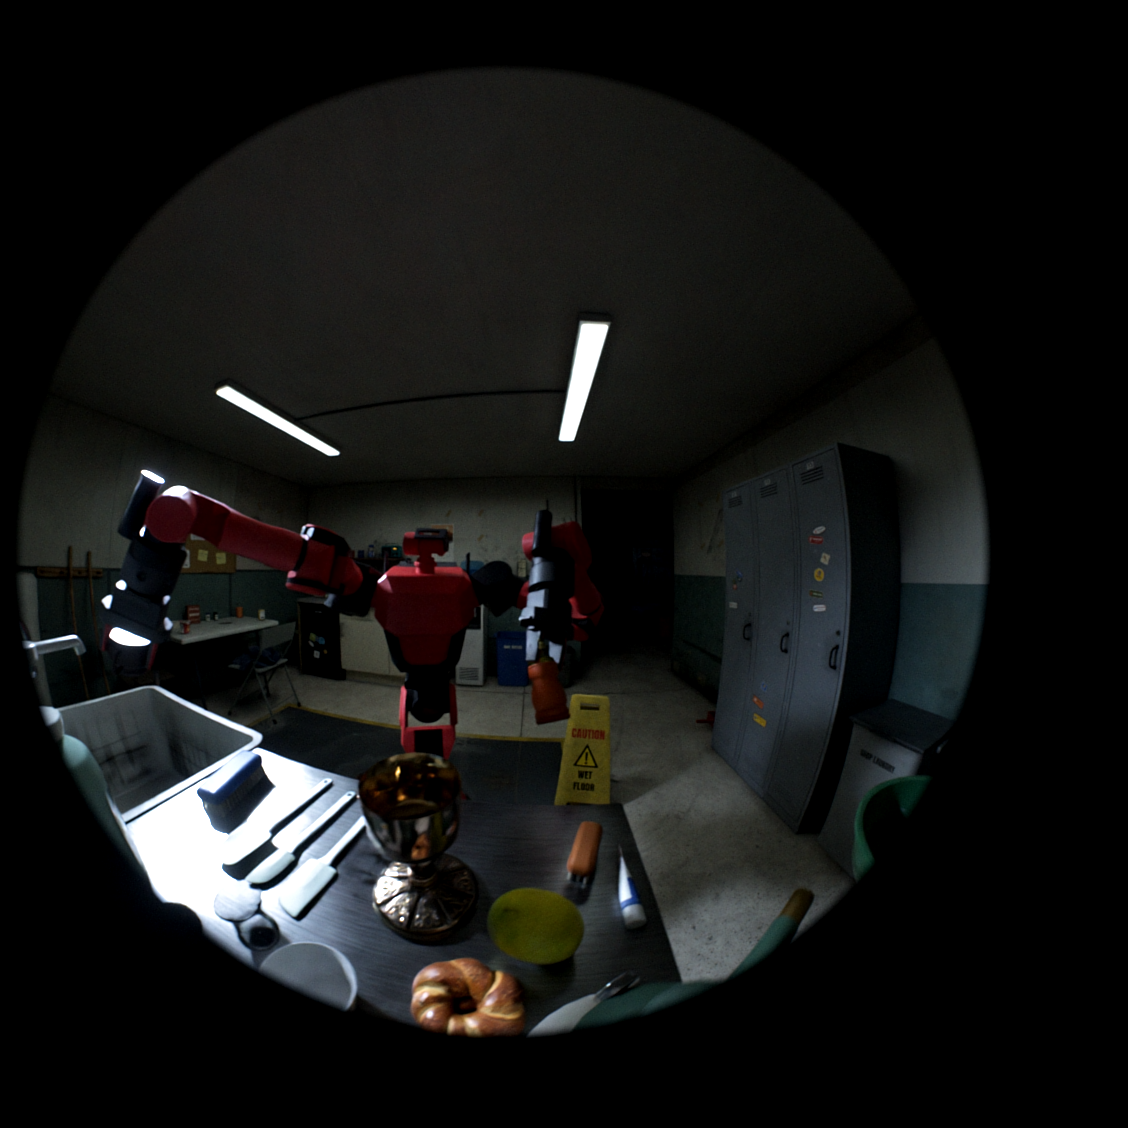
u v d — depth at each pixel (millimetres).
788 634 1089
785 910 57
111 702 420
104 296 368
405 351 1263
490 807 420
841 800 575
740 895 533
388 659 2794
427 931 181
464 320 1083
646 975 114
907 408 589
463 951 165
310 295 833
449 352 1293
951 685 369
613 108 249
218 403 1405
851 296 517
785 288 645
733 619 1558
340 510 3556
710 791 1187
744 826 874
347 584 579
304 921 161
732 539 1596
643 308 952
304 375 1338
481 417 1979
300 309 890
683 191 440
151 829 175
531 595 501
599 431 2149
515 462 2901
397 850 197
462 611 757
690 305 883
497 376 1503
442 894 228
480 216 614
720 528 2331
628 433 2147
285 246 591
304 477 3159
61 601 789
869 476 760
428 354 1299
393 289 884
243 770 354
